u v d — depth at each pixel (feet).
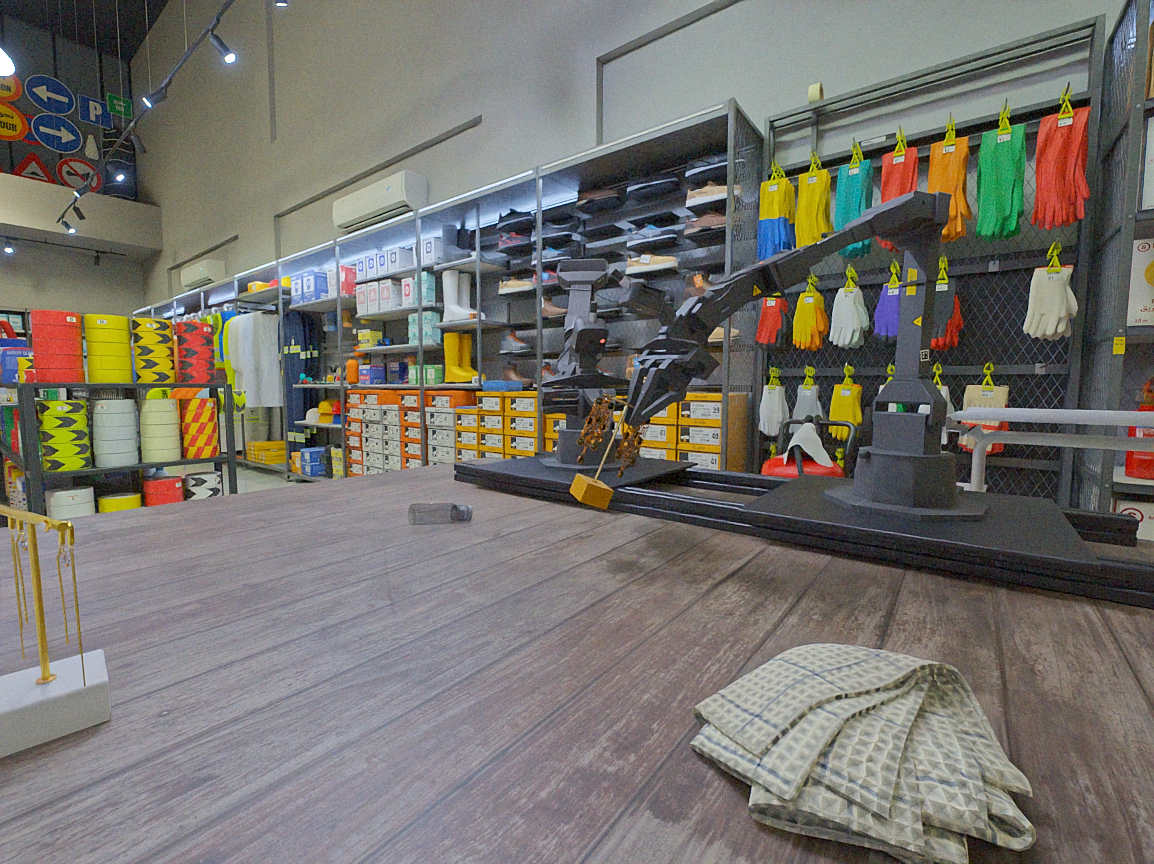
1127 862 0.768
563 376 2.650
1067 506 6.104
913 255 2.436
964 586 1.853
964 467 6.953
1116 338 4.974
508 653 1.389
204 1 22.776
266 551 2.234
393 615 1.616
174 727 1.077
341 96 16.182
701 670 1.307
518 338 12.075
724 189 8.189
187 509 2.984
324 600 1.727
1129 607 1.669
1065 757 0.991
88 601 1.704
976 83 6.660
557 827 0.838
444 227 11.885
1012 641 1.450
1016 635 1.485
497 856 0.785
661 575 1.965
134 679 1.253
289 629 1.519
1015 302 6.514
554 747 1.026
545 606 1.687
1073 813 0.859
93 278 29.927
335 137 16.556
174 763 0.974
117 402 5.831
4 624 1.533
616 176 9.654
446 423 11.646
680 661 1.350
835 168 7.525
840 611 1.649
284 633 1.494
